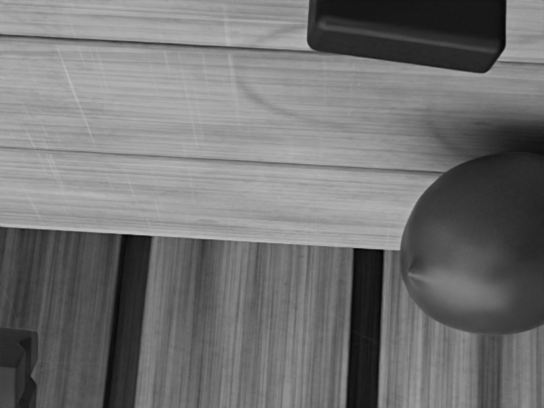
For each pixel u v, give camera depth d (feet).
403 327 2.135
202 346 2.136
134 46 1.331
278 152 1.544
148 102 1.442
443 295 1.347
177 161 1.597
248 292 2.165
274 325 2.145
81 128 1.520
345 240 1.810
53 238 2.197
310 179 1.614
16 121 1.514
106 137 1.539
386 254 2.178
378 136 1.483
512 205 1.340
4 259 2.188
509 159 1.391
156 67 1.362
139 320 2.206
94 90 1.423
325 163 1.565
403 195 1.642
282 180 1.624
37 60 1.366
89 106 1.462
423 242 1.354
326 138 1.498
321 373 2.116
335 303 2.154
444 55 0.889
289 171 1.595
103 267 2.177
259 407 2.100
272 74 1.358
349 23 0.866
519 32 1.241
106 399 2.121
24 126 1.526
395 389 2.101
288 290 2.164
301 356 2.126
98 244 2.191
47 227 1.845
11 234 2.202
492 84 1.345
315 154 1.542
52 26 1.295
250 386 2.112
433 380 2.105
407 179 1.593
